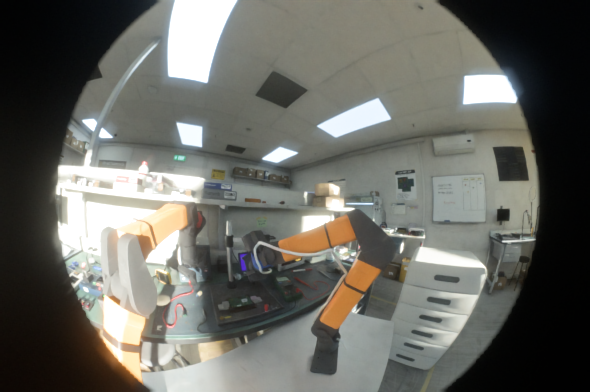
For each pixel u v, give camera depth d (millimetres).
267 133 2539
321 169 3994
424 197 1816
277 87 1339
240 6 274
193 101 1341
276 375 151
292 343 277
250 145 3106
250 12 357
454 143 1202
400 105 1288
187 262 303
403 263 1595
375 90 1179
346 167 3296
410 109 1285
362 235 225
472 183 1050
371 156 2753
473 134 913
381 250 205
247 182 4226
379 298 1285
